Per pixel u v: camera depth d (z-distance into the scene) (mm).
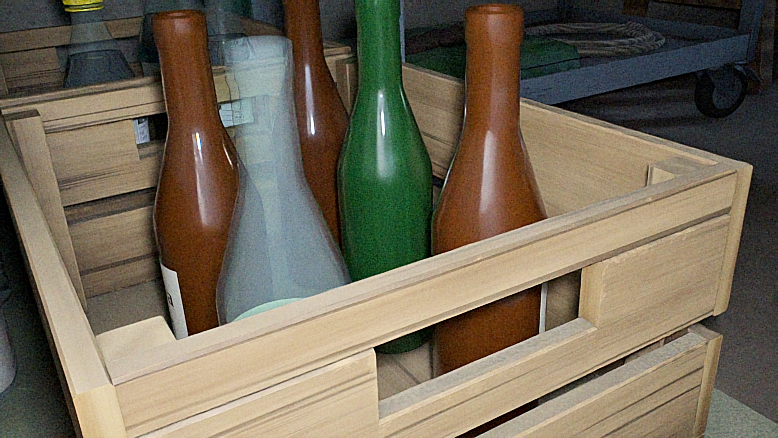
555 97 1010
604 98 1438
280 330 220
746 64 1396
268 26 761
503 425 309
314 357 231
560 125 414
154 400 205
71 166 517
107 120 519
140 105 528
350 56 604
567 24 1441
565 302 450
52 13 1091
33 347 520
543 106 430
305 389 233
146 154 551
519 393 293
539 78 983
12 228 721
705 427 389
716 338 363
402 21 839
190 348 210
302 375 232
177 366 205
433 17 1449
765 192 967
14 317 560
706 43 1144
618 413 338
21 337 533
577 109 1374
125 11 1144
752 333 667
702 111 1269
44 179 489
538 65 1068
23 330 542
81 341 216
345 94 595
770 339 657
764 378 606
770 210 913
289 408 232
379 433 258
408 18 1419
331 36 1346
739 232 340
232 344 213
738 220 336
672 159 344
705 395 377
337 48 630
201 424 216
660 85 1511
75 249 538
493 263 259
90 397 194
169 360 205
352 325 234
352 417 248
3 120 459
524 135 444
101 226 542
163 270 391
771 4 1350
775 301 715
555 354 297
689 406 373
